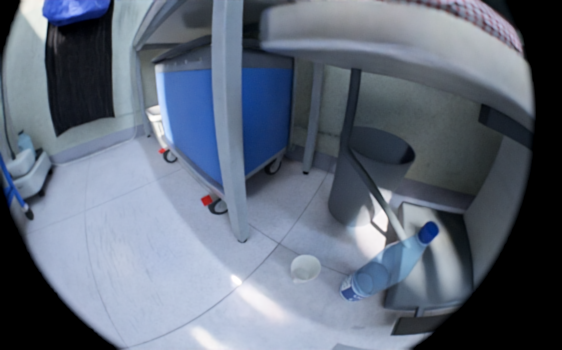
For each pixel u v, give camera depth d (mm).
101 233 238
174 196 529
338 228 413
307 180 675
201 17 542
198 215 462
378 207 346
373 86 506
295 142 808
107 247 205
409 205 354
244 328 121
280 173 729
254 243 380
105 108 616
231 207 315
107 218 310
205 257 313
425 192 402
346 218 407
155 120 758
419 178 425
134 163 683
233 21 196
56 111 311
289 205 536
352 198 378
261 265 308
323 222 447
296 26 81
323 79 579
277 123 560
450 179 308
